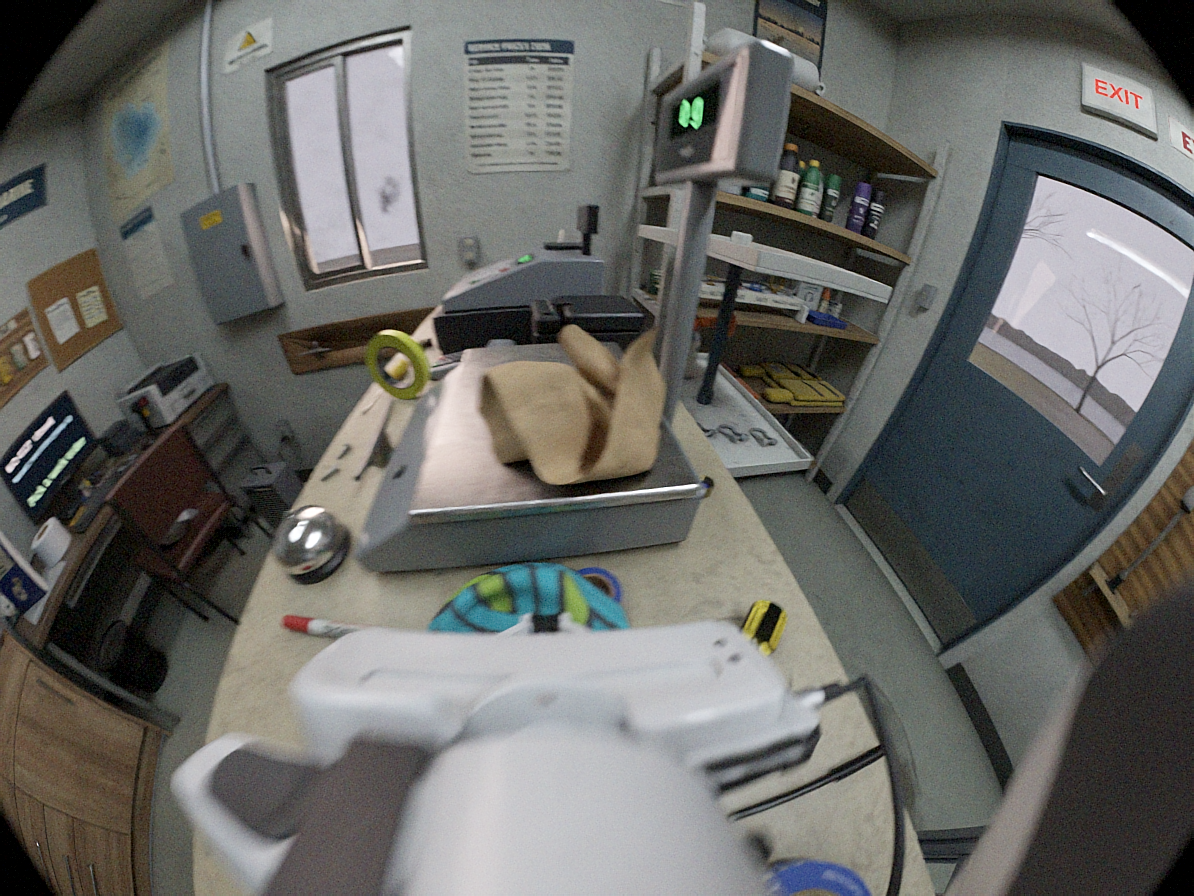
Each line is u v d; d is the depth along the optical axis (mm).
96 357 509
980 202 609
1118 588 305
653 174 1011
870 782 161
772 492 1782
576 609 246
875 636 1127
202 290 732
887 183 971
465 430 295
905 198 918
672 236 591
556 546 290
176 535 673
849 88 729
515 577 254
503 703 88
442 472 251
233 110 402
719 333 722
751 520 370
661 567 319
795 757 79
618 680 116
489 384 253
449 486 240
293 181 722
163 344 826
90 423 519
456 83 664
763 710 95
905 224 971
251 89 384
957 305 902
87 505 418
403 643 126
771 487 1813
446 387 410
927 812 562
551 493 242
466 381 368
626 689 110
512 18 533
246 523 1332
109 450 589
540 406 224
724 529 358
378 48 514
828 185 860
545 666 121
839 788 163
